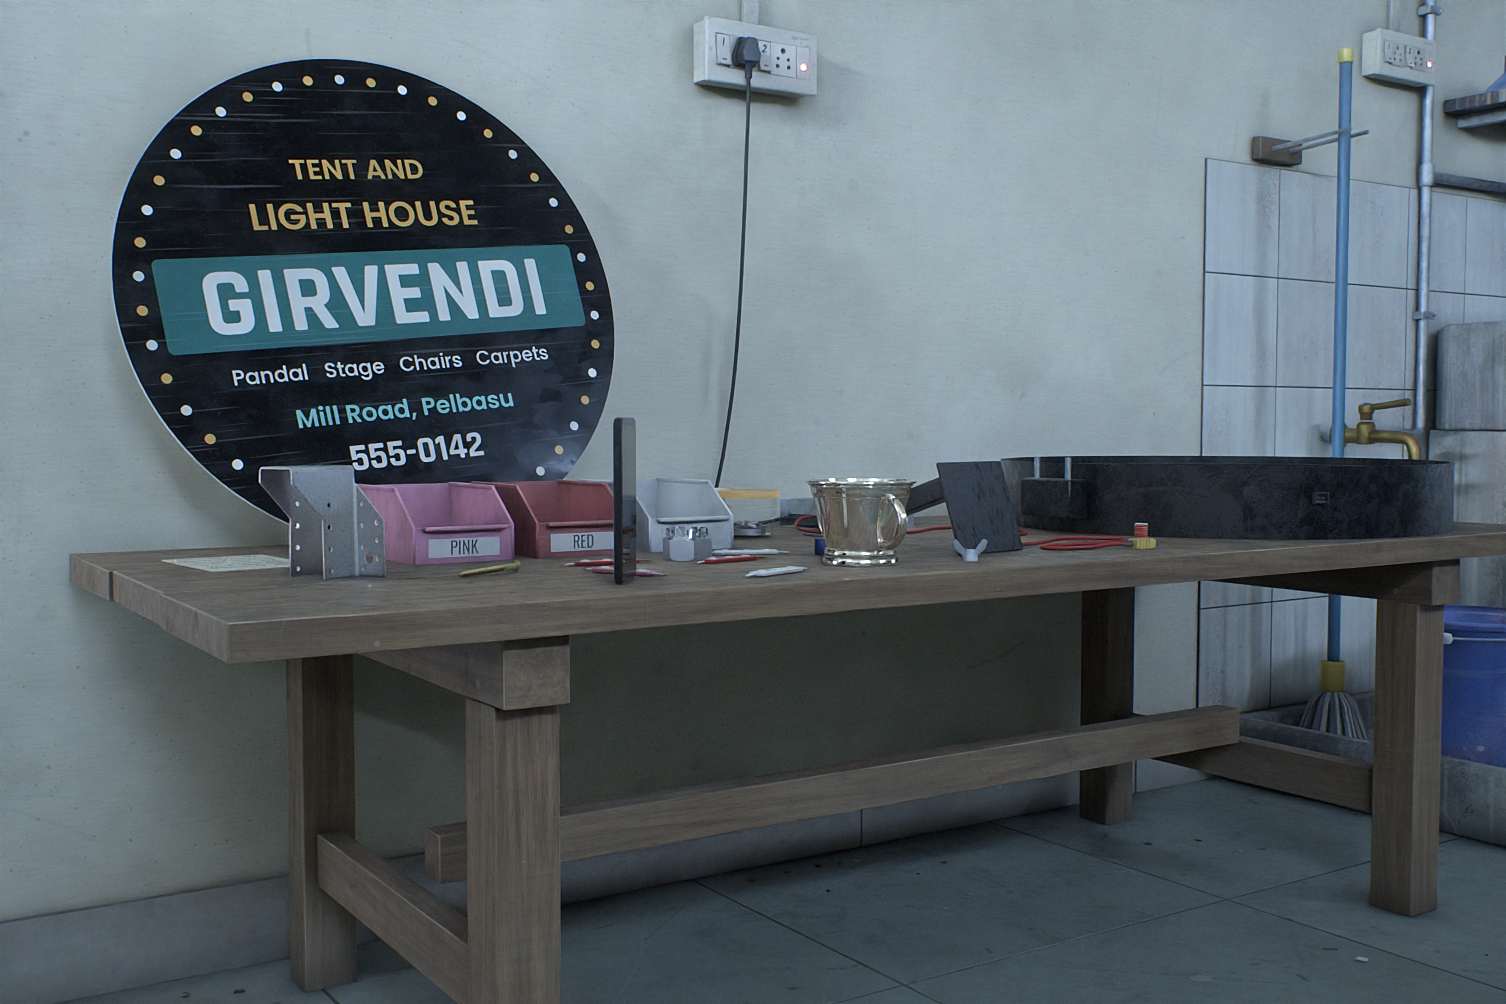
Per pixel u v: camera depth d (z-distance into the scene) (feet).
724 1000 5.457
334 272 5.649
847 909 6.480
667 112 6.688
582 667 6.576
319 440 5.472
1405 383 9.793
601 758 6.648
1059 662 8.188
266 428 5.376
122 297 5.207
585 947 6.008
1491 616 8.880
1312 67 9.156
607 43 6.509
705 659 6.926
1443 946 6.027
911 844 7.480
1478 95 9.707
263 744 5.823
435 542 4.931
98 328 5.430
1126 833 7.684
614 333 6.257
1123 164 8.291
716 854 6.967
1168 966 5.802
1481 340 9.531
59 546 5.390
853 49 7.239
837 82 7.195
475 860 4.139
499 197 6.105
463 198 6.015
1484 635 8.162
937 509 7.659
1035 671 8.091
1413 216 9.761
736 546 5.652
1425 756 6.391
